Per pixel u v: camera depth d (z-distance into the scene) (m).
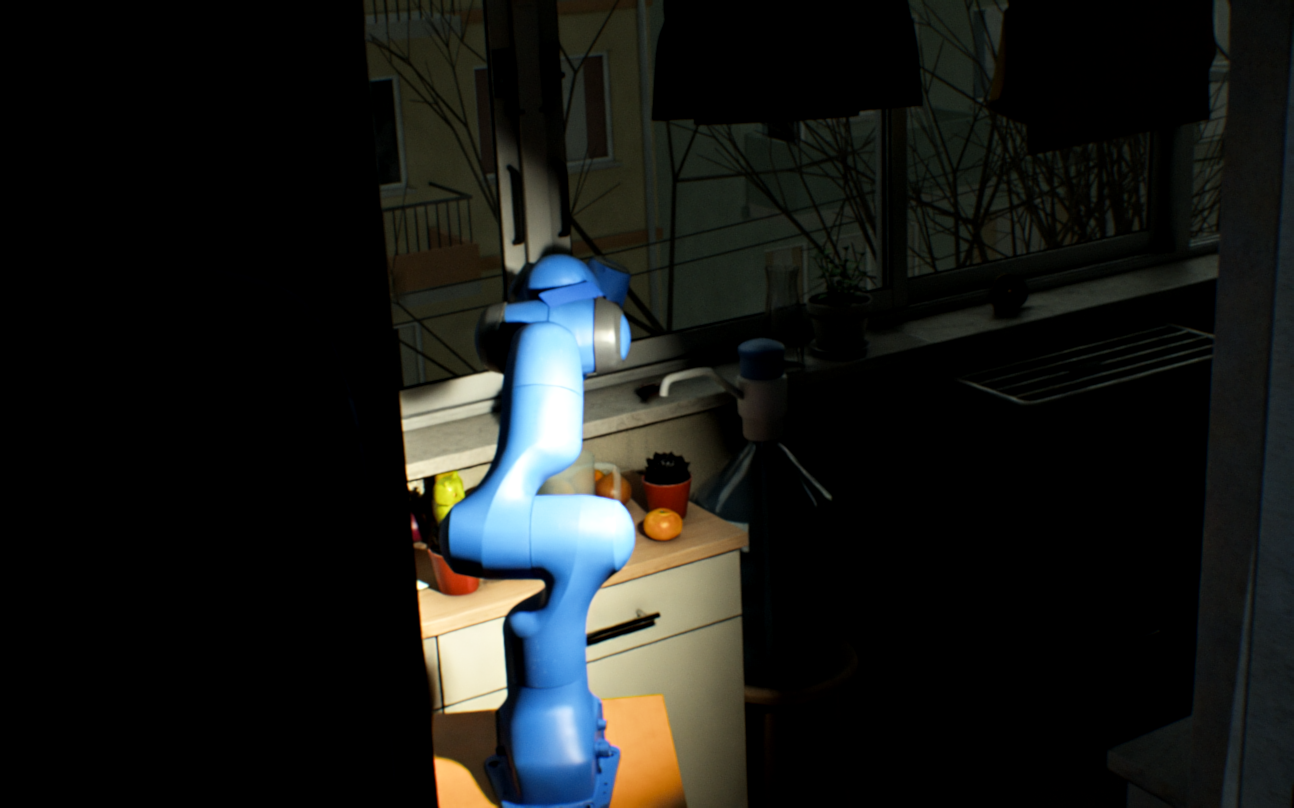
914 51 3.219
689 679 2.978
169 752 0.873
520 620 2.235
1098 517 4.030
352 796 0.932
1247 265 1.619
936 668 3.863
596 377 3.284
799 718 3.677
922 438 3.671
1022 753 3.757
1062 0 3.209
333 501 0.911
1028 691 4.029
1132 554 4.127
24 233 0.778
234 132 1.003
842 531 3.614
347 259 1.103
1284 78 1.541
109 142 0.966
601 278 2.815
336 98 1.073
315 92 1.065
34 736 0.845
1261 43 1.555
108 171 0.970
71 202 0.963
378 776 0.934
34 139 0.944
